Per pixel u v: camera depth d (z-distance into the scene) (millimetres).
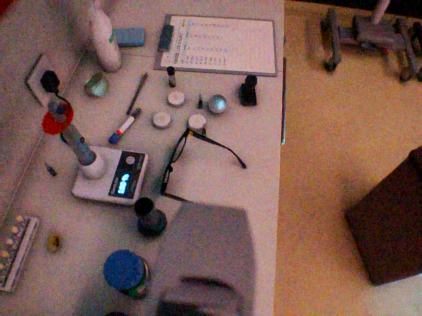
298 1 2272
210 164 666
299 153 1724
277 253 1450
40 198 619
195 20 900
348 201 1586
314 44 2177
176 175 651
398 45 1964
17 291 529
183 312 220
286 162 1695
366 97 1940
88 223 596
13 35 557
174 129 709
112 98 752
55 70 716
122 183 602
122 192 593
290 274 1403
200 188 638
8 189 603
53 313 513
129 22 898
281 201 1581
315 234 1498
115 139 679
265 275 554
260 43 854
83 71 797
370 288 1372
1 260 555
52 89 663
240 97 759
